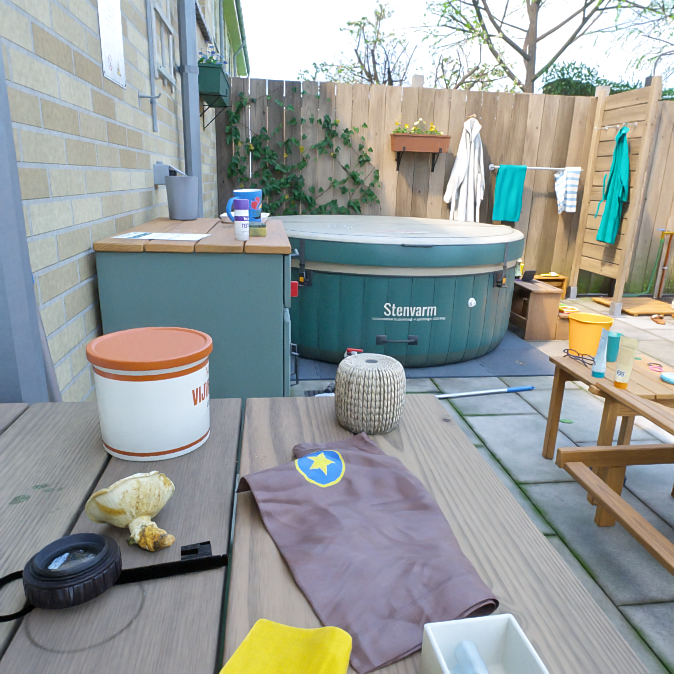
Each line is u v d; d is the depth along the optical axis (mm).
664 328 4311
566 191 4976
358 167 4793
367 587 342
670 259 5441
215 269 1296
